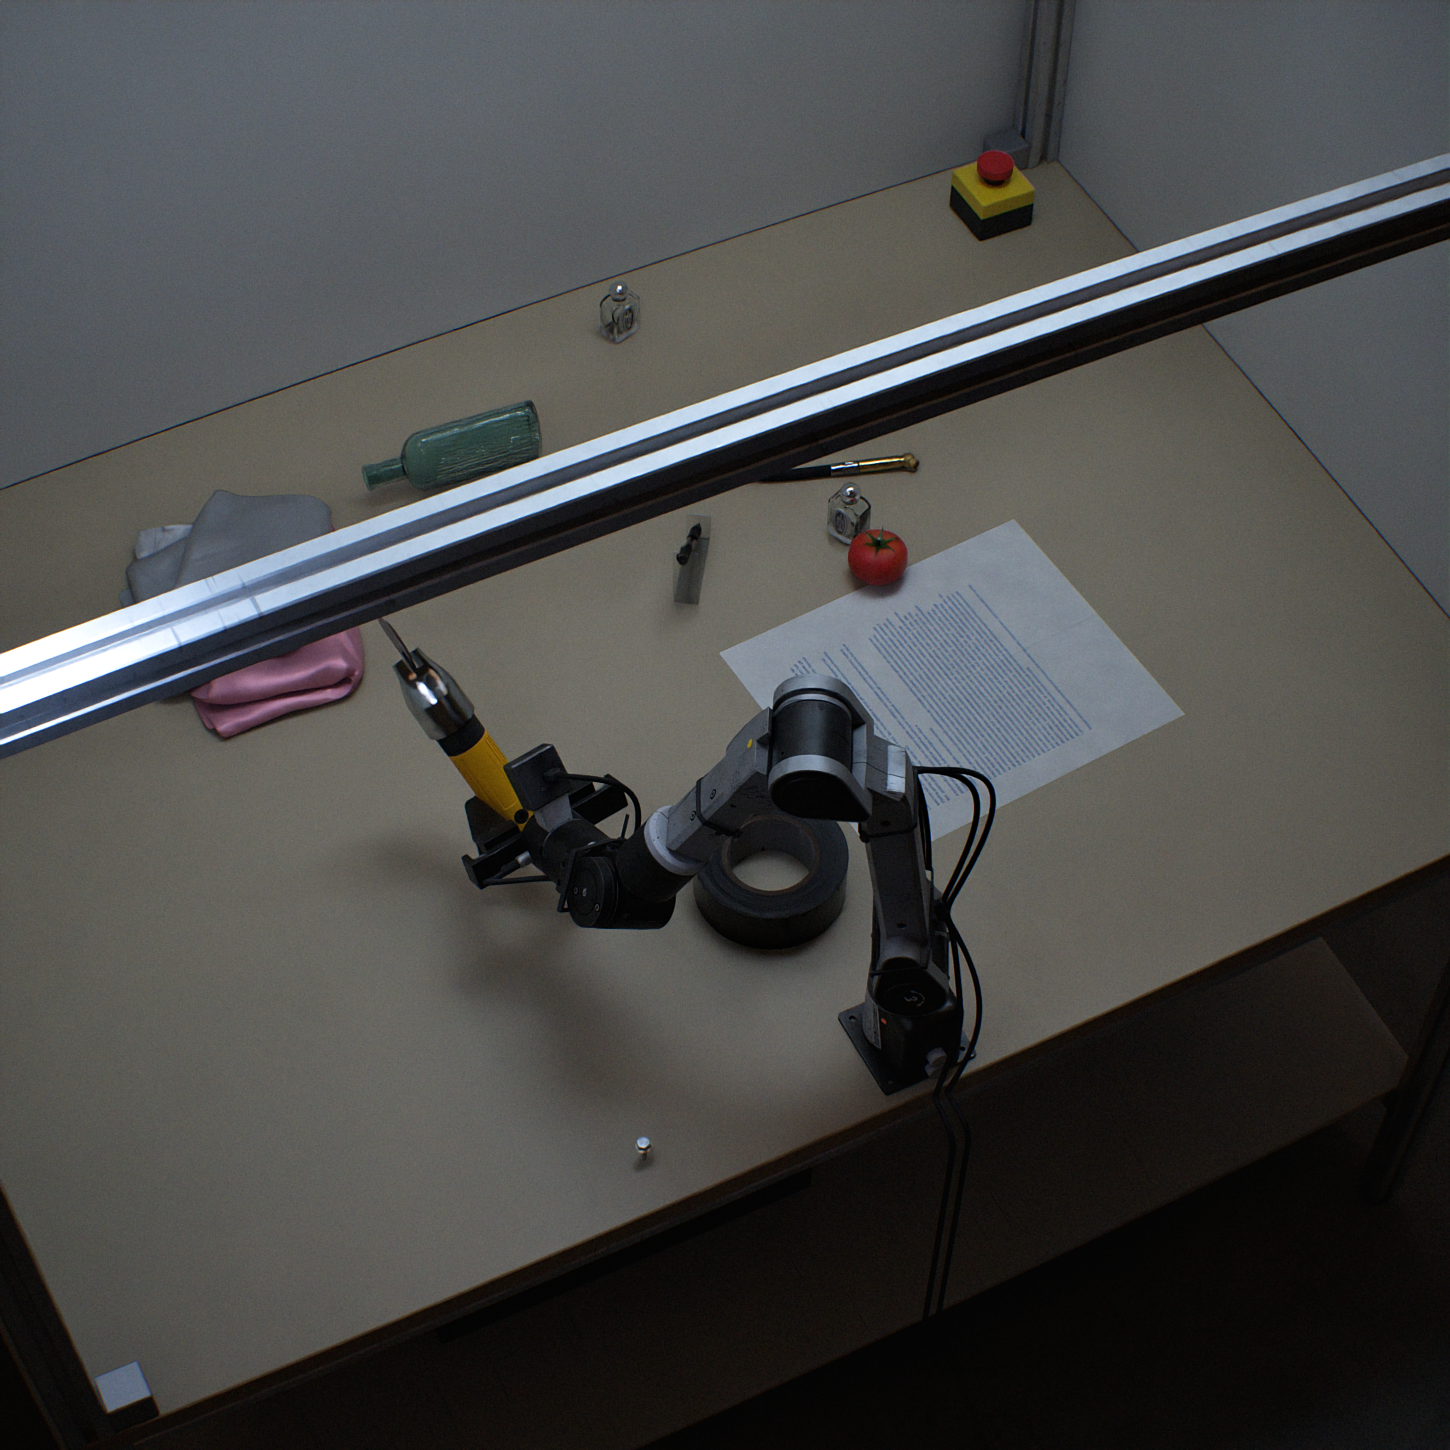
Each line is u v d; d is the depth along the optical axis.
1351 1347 3.040
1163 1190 2.912
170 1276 2.198
